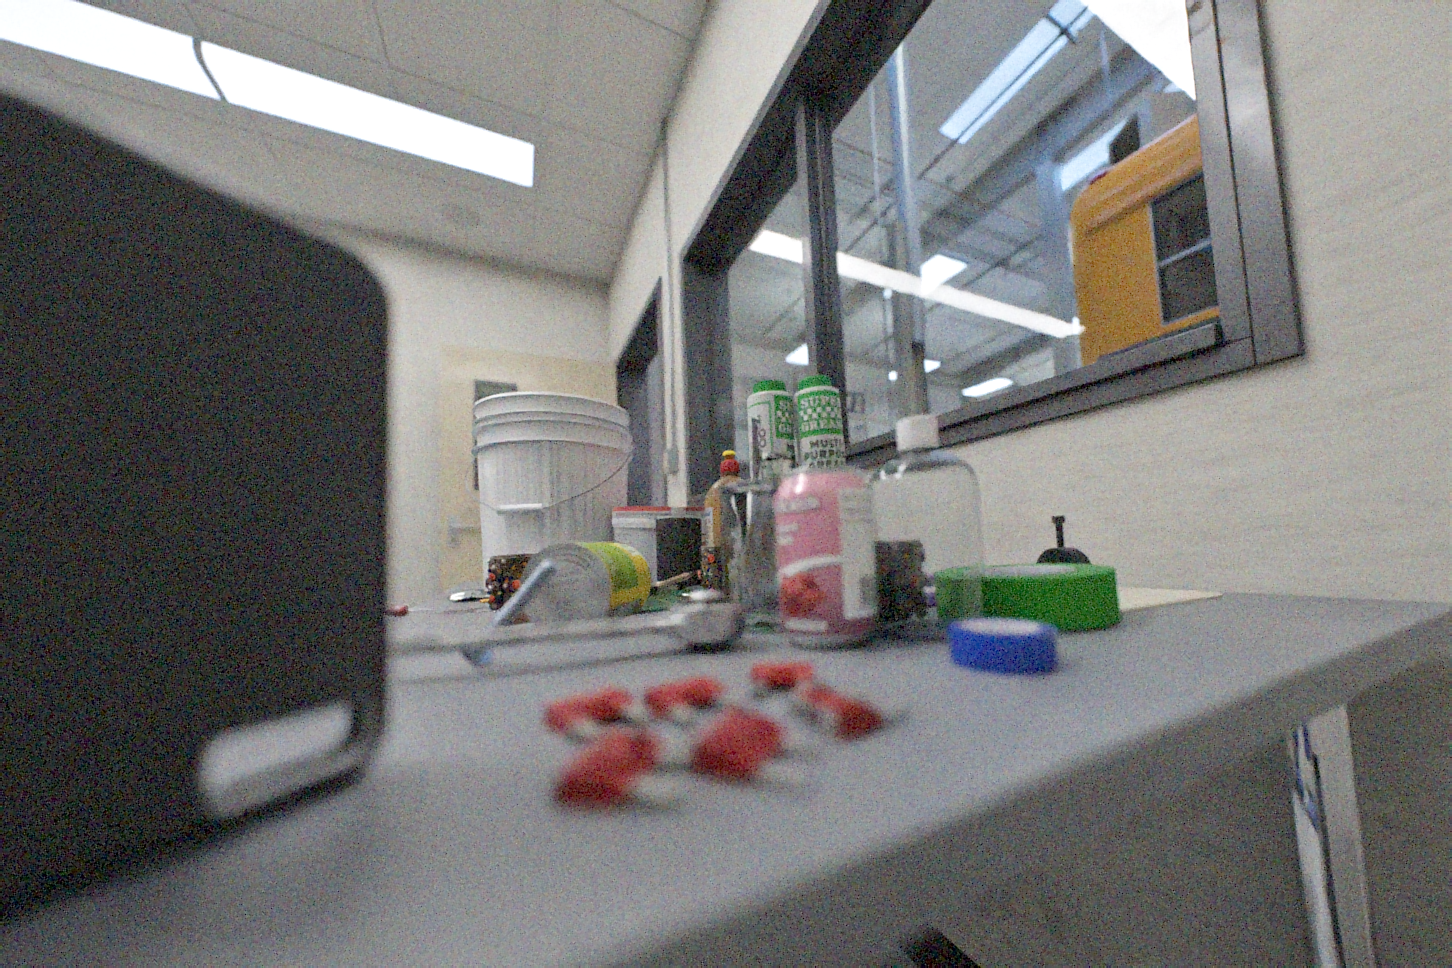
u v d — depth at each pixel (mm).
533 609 373
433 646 256
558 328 3459
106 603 99
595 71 2044
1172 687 197
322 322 138
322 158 2426
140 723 102
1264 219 472
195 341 114
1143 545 573
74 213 99
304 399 133
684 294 2040
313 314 136
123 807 100
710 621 291
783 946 91
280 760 159
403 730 182
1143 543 573
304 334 134
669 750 143
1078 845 133
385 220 2883
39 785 91
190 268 114
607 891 91
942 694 199
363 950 79
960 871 112
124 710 101
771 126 1422
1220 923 513
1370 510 422
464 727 183
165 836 105
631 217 2939
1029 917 703
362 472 145
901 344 3008
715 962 84
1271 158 467
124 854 99
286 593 127
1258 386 484
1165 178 2335
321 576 134
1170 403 549
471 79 2057
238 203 123
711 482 2028
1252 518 489
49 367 95
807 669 223
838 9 1118
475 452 914
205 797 111
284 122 2222
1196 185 3040
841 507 290
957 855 112
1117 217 2520
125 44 1805
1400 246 407
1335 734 375
